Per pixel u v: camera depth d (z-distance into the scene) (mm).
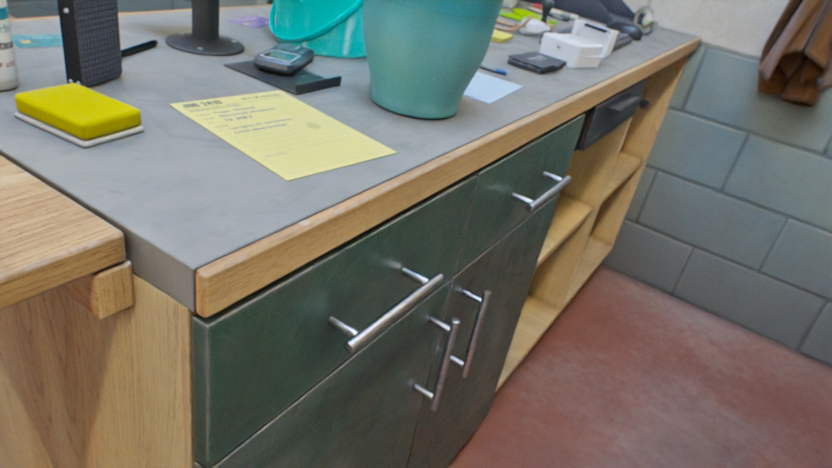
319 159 607
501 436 1555
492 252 959
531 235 1126
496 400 1664
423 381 928
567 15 1766
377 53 732
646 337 2054
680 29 1991
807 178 1944
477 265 920
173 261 427
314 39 930
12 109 581
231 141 606
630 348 1983
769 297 2132
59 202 457
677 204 2191
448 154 684
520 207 989
